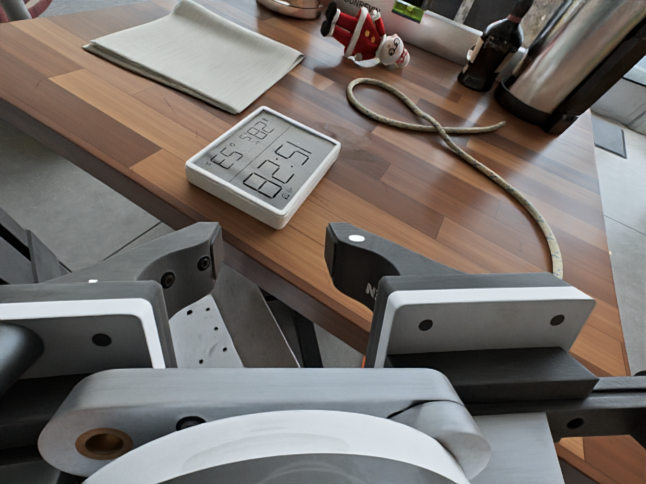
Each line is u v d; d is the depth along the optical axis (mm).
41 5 1704
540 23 1137
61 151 287
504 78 511
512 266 280
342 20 449
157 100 318
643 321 1292
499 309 58
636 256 1547
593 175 414
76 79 310
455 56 560
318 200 279
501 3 850
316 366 862
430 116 424
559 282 65
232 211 251
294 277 226
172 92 332
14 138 1182
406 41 580
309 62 446
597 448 199
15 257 125
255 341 458
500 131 440
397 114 407
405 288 60
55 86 297
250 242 236
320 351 935
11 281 115
